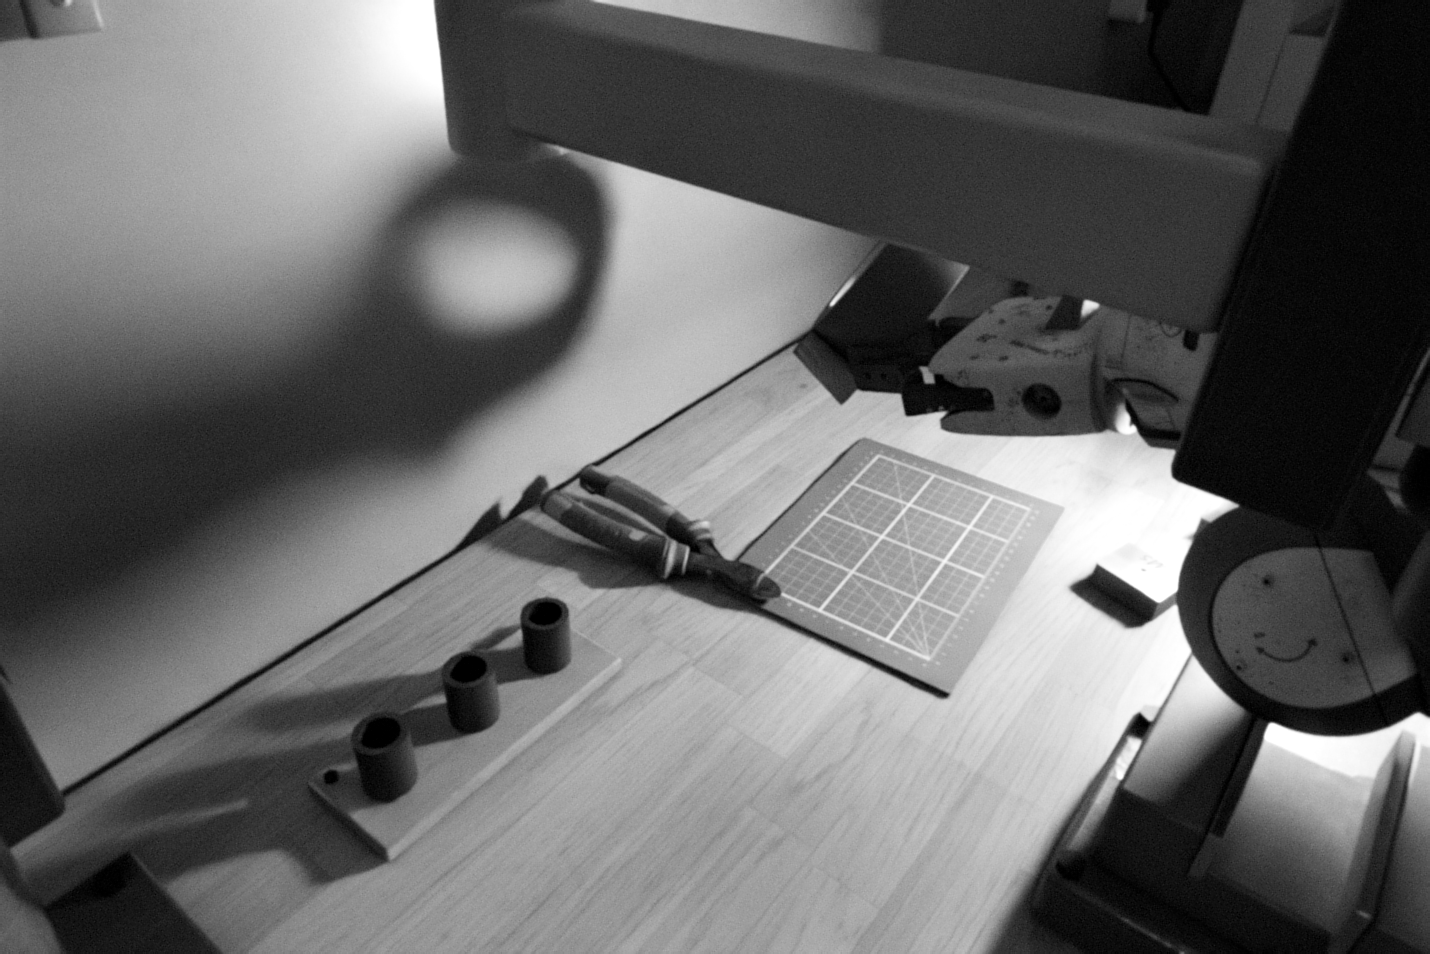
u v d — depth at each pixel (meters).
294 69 0.502
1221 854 0.449
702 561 0.702
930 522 0.766
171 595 0.560
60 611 0.512
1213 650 0.412
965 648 0.654
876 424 0.888
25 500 0.477
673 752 0.580
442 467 0.693
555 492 0.741
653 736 0.589
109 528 0.516
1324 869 0.444
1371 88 0.219
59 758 0.543
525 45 0.382
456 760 0.557
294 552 0.618
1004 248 0.298
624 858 0.522
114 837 0.522
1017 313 0.586
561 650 0.606
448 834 0.531
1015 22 1.168
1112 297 0.285
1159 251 0.271
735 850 0.528
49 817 0.409
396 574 0.696
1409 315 0.233
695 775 0.567
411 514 0.686
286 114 0.508
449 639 0.650
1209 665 0.422
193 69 0.464
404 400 0.642
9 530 0.477
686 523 0.721
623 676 0.628
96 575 0.520
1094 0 1.342
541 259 0.693
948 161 0.297
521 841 0.528
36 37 0.397
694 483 0.804
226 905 0.493
